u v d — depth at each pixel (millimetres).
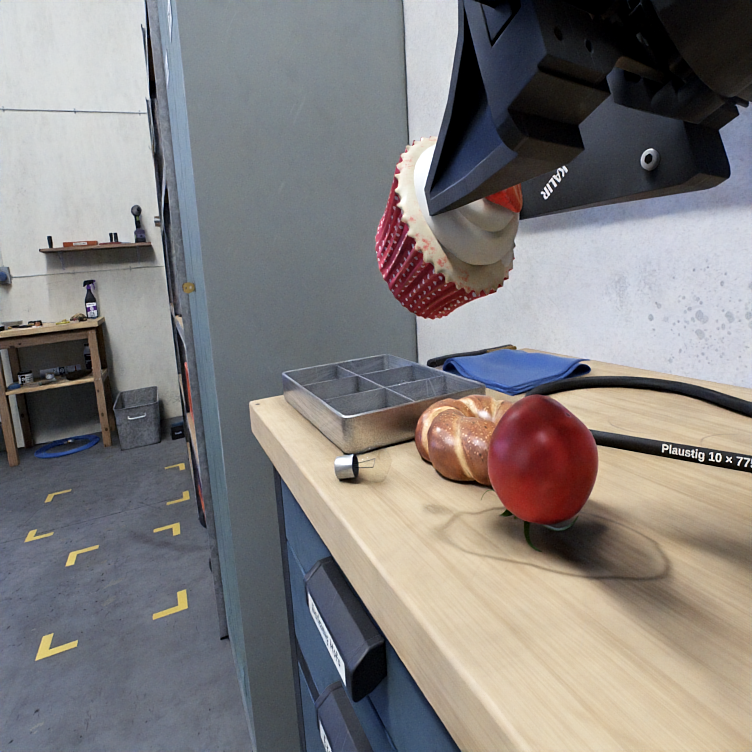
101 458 3624
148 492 2964
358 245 1113
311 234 1061
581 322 734
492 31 119
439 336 1117
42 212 3922
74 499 2950
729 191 524
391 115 1108
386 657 338
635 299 645
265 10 962
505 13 115
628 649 199
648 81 143
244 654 1143
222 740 1331
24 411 3985
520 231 832
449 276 209
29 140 3825
